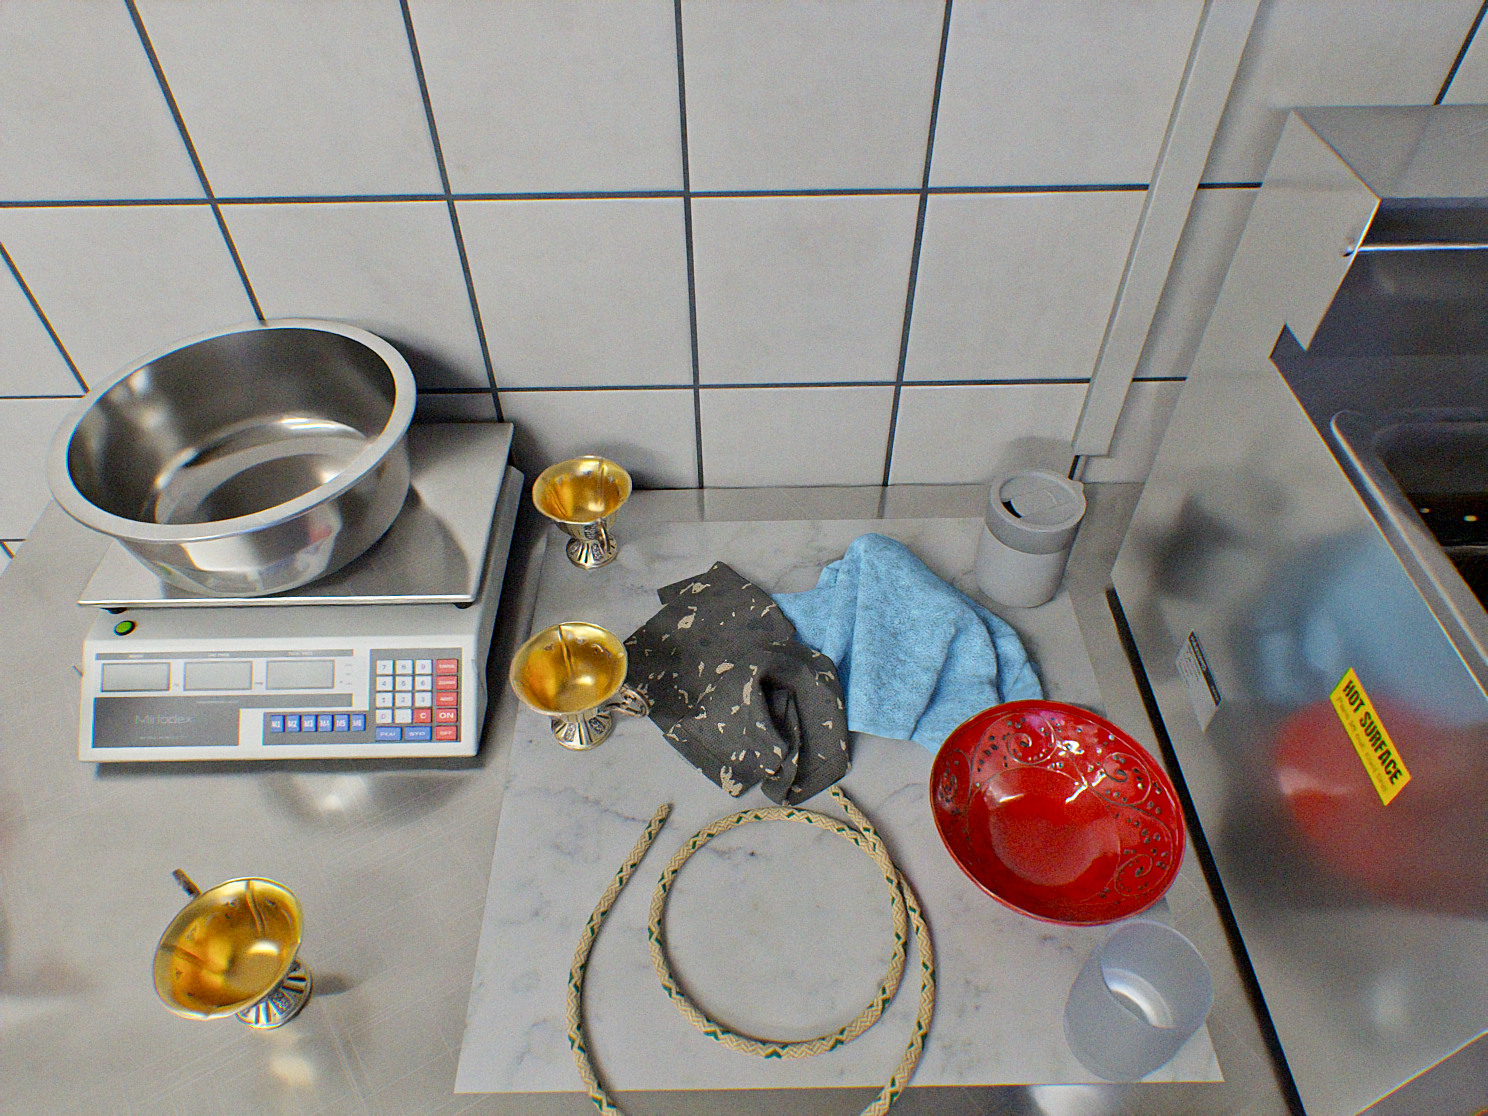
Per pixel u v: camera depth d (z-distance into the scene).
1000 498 0.902
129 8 0.739
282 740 0.834
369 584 0.845
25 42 0.753
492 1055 0.685
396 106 0.791
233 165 0.824
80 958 0.735
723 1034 0.683
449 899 0.763
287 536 0.769
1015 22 0.751
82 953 0.737
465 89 0.782
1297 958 0.652
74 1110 0.665
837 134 0.811
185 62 0.765
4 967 0.731
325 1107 0.665
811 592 0.925
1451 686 0.507
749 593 0.929
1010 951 0.730
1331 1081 0.617
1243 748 0.718
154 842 0.798
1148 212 0.844
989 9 0.744
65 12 0.738
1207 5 0.736
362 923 0.751
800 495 1.069
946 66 0.774
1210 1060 0.678
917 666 0.865
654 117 0.799
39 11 0.738
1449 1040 0.513
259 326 0.910
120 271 0.893
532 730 0.867
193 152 0.818
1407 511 0.568
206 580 0.787
